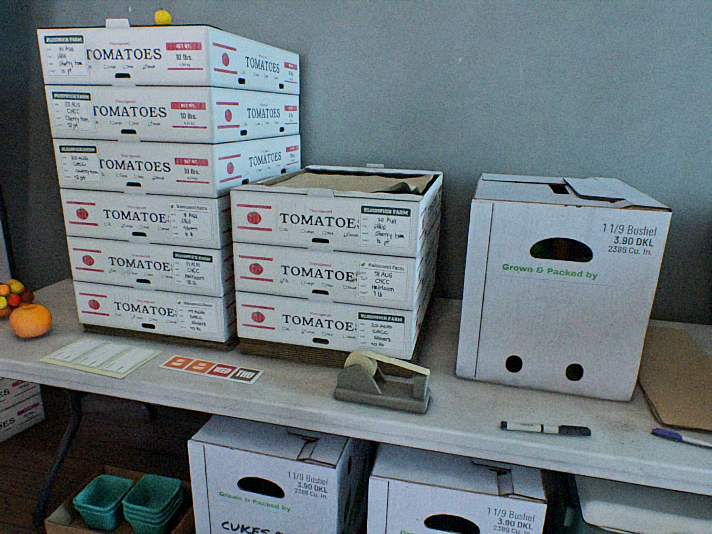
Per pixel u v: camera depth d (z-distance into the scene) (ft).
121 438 5.058
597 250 2.730
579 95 3.881
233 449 3.211
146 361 3.259
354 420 2.750
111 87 3.036
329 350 3.230
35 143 5.154
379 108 4.259
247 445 3.241
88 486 4.018
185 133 3.010
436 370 3.244
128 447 4.928
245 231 3.088
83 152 3.207
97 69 3.023
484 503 2.891
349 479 3.423
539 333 2.940
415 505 2.994
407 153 4.310
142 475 4.261
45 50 3.065
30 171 5.266
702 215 3.915
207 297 3.300
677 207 3.941
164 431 5.187
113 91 3.039
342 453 3.173
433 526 3.582
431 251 3.744
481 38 3.928
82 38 2.986
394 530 3.079
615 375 2.897
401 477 2.990
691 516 2.779
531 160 4.095
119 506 3.925
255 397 2.892
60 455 4.090
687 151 3.816
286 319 3.194
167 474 4.580
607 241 2.705
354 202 2.869
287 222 3.004
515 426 2.632
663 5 3.591
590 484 3.012
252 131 3.479
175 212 3.172
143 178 3.159
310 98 4.370
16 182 5.348
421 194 3.549
